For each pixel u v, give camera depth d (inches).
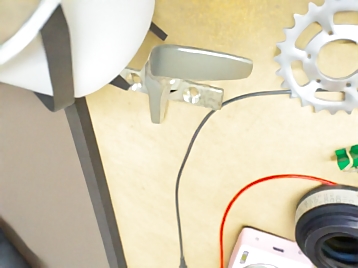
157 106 8.08
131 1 4.77
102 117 9.76
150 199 10.93
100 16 4.40
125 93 9.05
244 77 6.98
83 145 9.87
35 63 4.26
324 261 8.09
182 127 9.04
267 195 9.31
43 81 4.69
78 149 10.03
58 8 3.45
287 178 8.81
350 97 7.06
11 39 3.32
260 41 7.20
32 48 4.02
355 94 7.00
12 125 10.40
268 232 10.01
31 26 3.31
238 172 9.23
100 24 4.46
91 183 10.65
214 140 8.93
